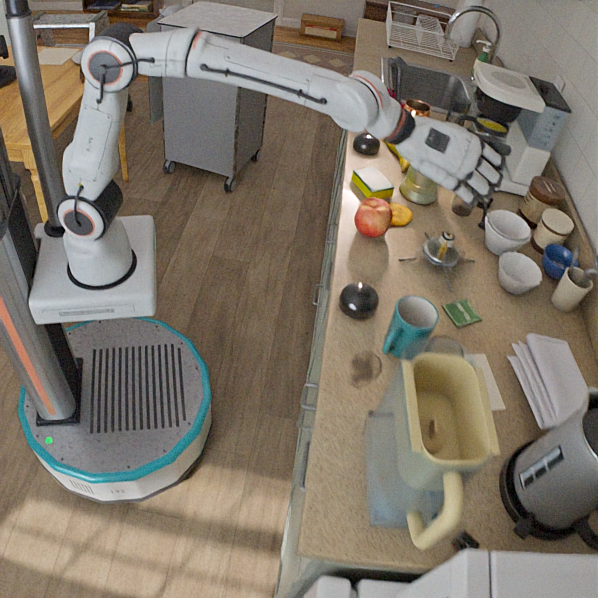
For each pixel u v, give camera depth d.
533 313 1.062
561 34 1.364
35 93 0.938
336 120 0.810
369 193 1.246
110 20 4.476
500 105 1.204
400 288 1.065
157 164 2.822
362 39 2.090
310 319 2.180
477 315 1.031
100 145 0.876
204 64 0.733
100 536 1.486
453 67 2.007
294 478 1.474
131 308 1.137
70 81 1.908
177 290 2.208
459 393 0.679
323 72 0.758
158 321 1.757
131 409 1.519
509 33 1.851
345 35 4.651
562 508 0.671
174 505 1.591
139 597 1.377
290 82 0.748
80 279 1.107
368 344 0.957
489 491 0.778
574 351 1.001
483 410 0.600
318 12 4.520
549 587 0.455
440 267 1.124
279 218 2.603
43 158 1.056
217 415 1.833
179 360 1.657
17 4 0.791
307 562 0.760
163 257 2.332
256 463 1.726
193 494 1.625
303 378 1.980
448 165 0.819
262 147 3.042
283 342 2.085
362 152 1.401
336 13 4.503
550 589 0.453
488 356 0.968
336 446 0.811
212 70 0.736
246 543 1.535
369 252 1.129
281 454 1.758
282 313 2.186
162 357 1.659
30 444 1.399
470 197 0.855
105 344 1.665
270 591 1.440
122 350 1.658
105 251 1.063
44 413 1.404
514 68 1.775
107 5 4.467
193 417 1.528
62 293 1.095
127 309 1.137
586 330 1.047
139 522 1.536
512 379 0.936
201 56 0.729
